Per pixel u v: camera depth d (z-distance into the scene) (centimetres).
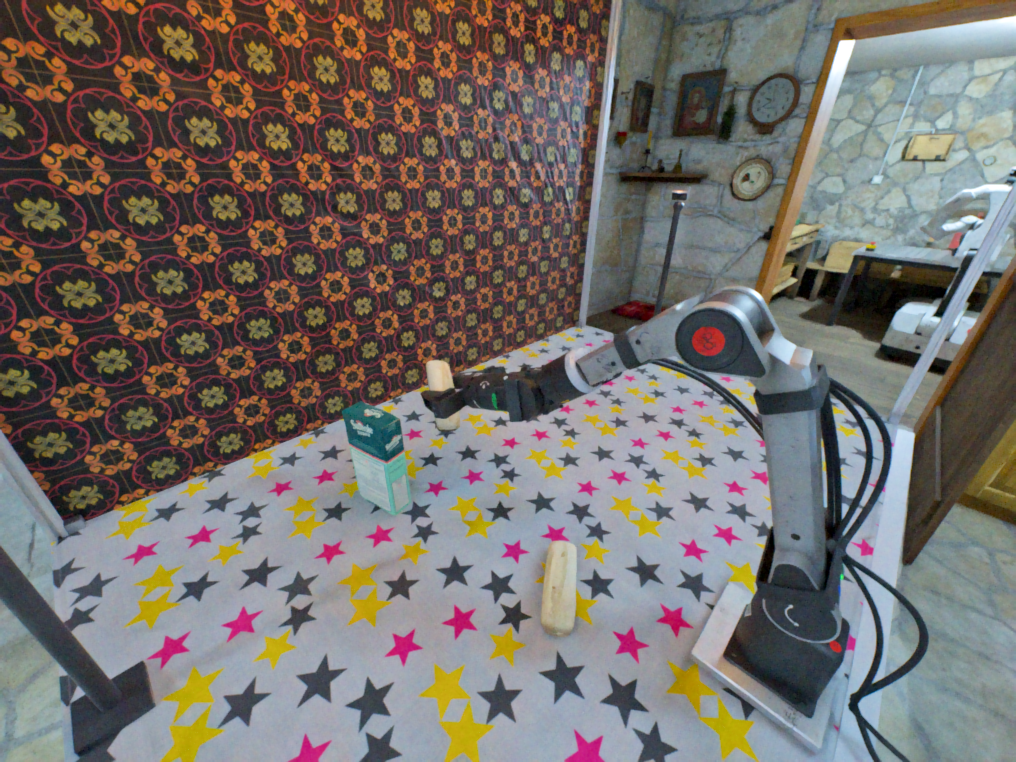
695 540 64.0
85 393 59.9
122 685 43.8
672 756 40.3
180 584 55.7
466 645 49.3
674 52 248.2
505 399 55.5
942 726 111.0
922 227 331.0
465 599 54.5
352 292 84.3
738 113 235.4
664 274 120.6
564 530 65.3
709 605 54.5
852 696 42.7
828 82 205.2
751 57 223.3
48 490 60.6
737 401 56.3
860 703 44.9
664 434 89.8
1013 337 149.0
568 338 140.0
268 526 64.9
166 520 65.5
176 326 65.0
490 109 93.3
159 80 54.7
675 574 58.6
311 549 61.1
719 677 46.1
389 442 61.0
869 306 470.1
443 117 85.7
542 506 69.9
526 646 49.3
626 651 49.0
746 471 79.2
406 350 99.1
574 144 117.5
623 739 41.4
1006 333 158.6
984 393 152.4
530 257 120.2
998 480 172.8
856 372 310.9
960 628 135.2
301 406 84.6
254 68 61.3
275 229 70.4
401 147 81.5
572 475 77.1
